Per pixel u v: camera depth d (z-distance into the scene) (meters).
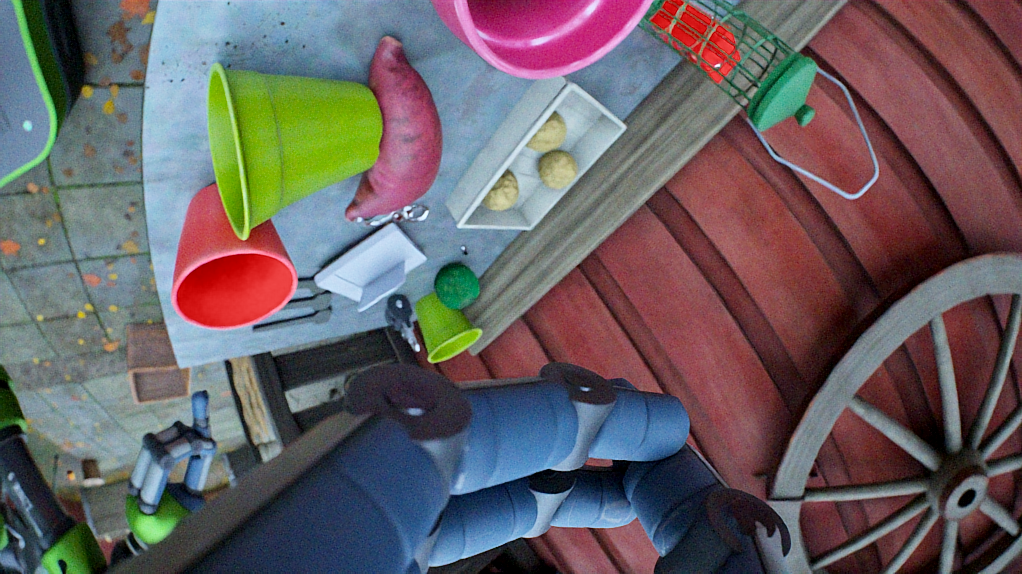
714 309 0.474
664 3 0.306
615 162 0.521
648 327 0.563
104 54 0.342
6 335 0.404
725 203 0.446
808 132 0.348
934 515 0.175
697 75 0.415
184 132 0.170
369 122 0.211
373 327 0.650
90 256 0.668
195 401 0.219
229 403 2.225
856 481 0.315
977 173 0.169
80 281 0.677
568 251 0.595
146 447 0.171
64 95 0.255
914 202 0.256
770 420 0.420
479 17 0.178
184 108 0.157
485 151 0.397
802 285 0.384
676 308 0.512
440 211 0.463
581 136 0.481
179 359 0.350
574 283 0.624
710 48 0.277
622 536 0.597
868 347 0.281
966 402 0.193
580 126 0.458
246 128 0.136
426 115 0.239
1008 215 0.134
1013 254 0.117
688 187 0.479
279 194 0.174
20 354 0.500
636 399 0.064
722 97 0.399
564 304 0.641
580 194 0.568
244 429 1.387
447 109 0.318
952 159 0.197
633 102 0.473
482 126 0.366
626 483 0.067
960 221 0.203
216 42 0.139
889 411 0.291
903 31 0.203
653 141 0.477
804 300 0.384
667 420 0.062
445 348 0.702
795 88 0.189
